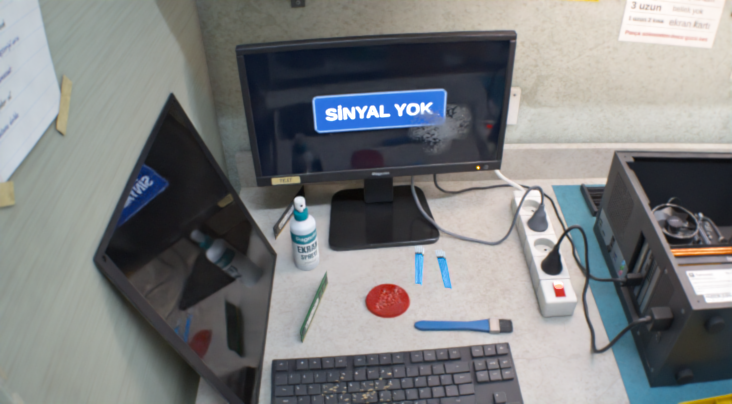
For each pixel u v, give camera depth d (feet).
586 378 2.838
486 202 3.896
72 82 1.811
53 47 1.672
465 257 3.518
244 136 3.898
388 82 3.143
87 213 1.929
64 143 1.765
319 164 3.454
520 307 3.212
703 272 2.595
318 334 3.114
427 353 2.904
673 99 3.723
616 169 3.241
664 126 3.866
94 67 1.975
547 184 4.028
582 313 3.158
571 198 3.898
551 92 3.705
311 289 3.357
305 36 3.444
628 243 3.087
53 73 1.667
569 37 3.450
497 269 3.436
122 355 2.165
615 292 3.253
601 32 3.422
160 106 2.693
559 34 3.438
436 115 3.302
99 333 1.977
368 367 2.877
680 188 3.425
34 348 1.535
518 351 2.988
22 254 1.505
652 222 2.785
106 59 2.076
